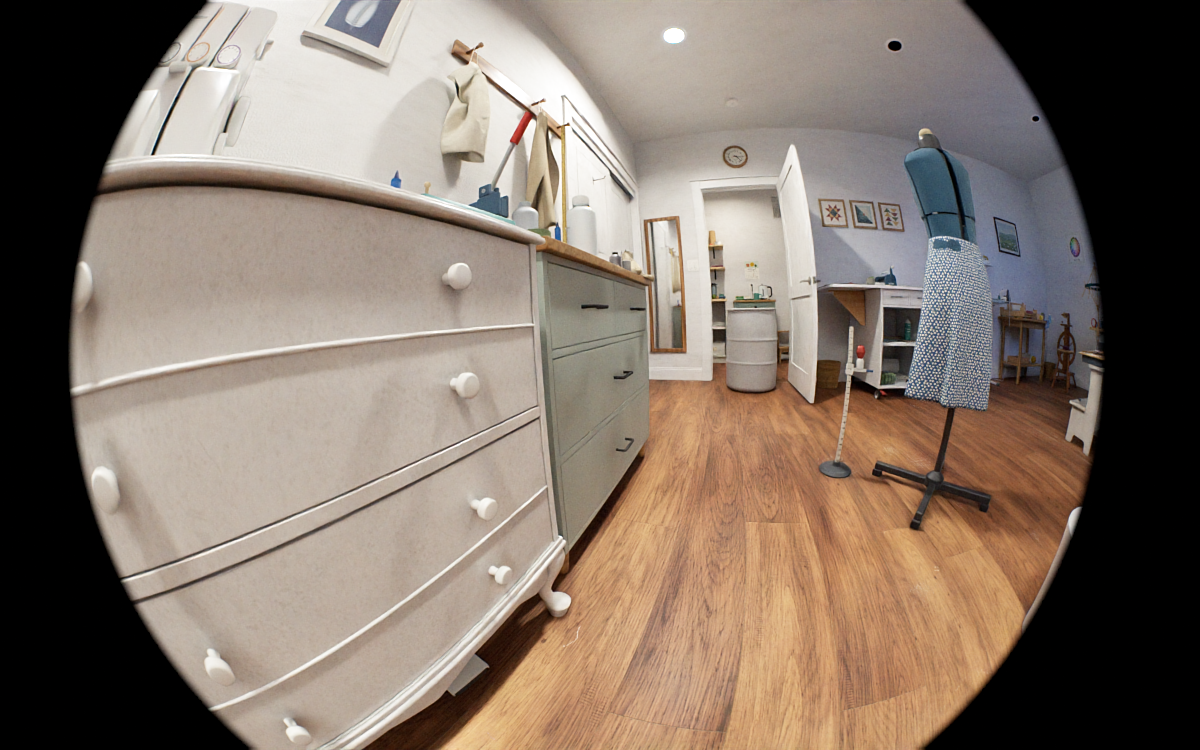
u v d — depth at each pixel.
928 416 1.213
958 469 0.626
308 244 0.179
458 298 0.350
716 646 0.423
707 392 2.573
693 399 2.392
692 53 1.508
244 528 0.111
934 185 0.468
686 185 2.862
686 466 1.301
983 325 0.415
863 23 0.589
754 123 2.333
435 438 0.316
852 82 1.245
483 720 0.265
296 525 0.156
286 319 0.168
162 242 0.054
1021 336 0.900
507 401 0.438
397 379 0.274
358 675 0.145
